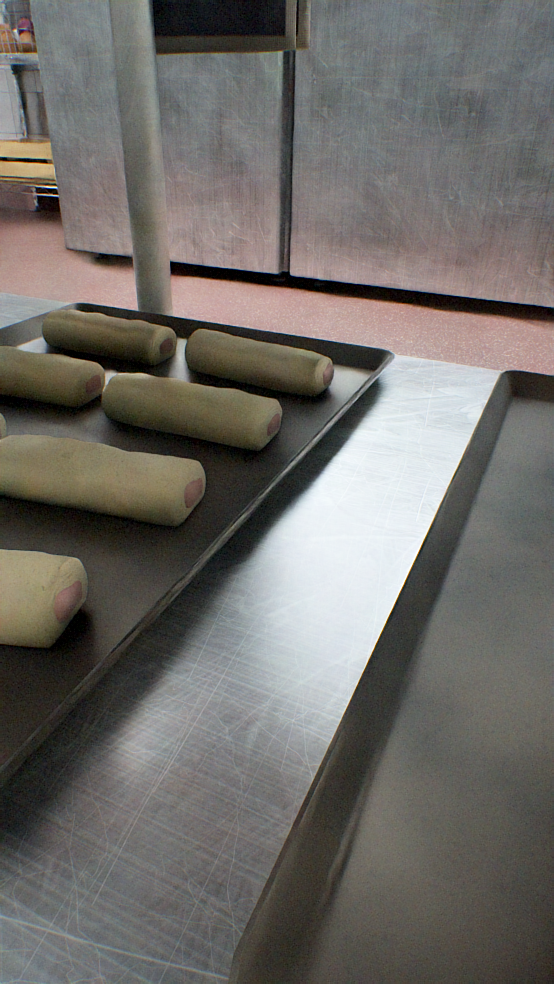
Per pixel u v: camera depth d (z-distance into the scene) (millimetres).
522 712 253
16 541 345
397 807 217
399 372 583
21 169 2420
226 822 214
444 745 239
